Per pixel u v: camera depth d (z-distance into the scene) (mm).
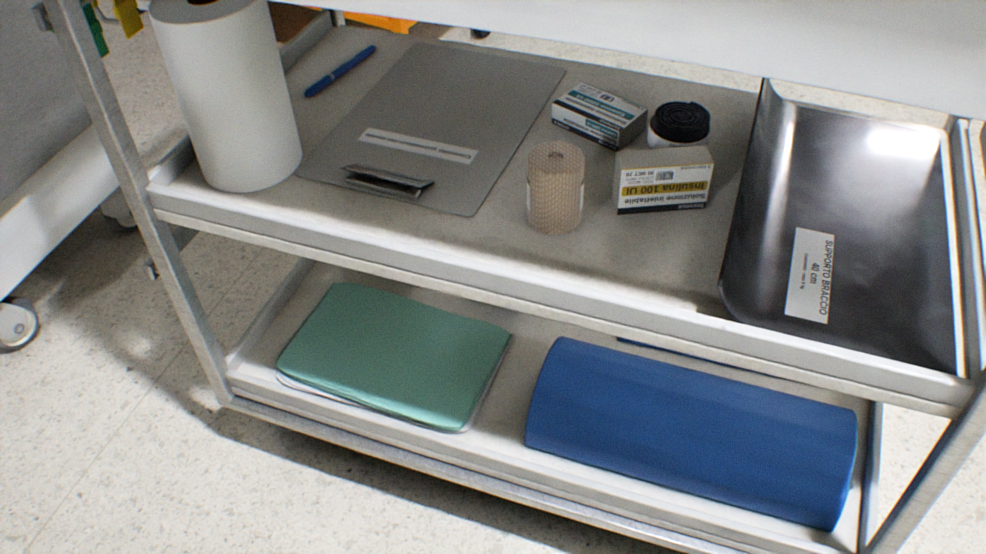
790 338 684
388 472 1204
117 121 793
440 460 1046
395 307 1185
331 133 961
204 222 860
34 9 706
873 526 905
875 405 1028
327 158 926
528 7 547
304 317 1203
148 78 2052
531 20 553
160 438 1254
